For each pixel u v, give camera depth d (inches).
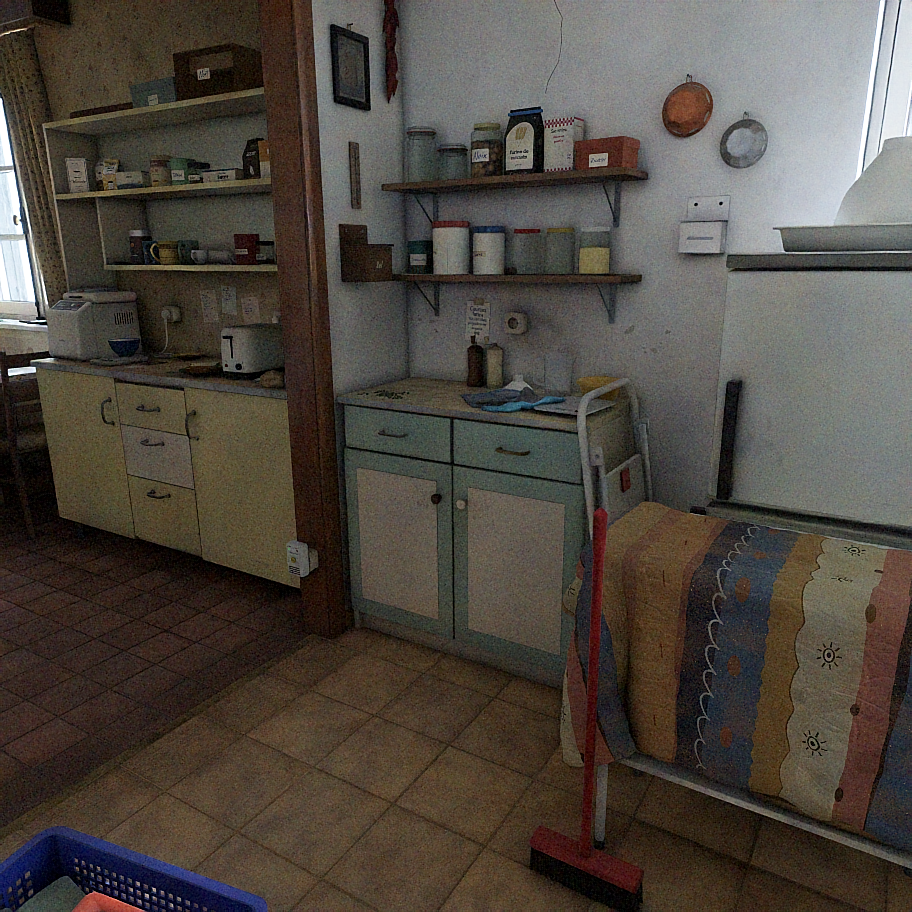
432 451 88.93
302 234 87.12
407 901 60.17
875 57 73.48
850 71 72.55
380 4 92.94
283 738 80.52
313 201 86.59
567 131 85.19
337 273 92.68
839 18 72.05
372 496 95.64
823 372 58.97
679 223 84.14
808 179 76.48
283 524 105.06
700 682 54.84
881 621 47.03
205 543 115.68
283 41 82.11
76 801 71.63
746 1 75.77
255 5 108.23
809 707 50.88
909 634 46.23
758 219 79.78
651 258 86.69
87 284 135.06
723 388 63.33
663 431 90.78
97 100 131.09
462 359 103.68
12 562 127.90
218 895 30.04
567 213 90.77
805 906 59.57
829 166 75.26
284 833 67.33
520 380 96.26
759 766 53.81
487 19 90.44
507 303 97.94
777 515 64.04
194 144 120.55
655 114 82.81
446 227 93.99
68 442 129.56
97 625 105.70
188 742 80.04
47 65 135.98
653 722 57.45
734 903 59.84
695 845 65.64
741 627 52.11
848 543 58.17
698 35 78.76
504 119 92.24
